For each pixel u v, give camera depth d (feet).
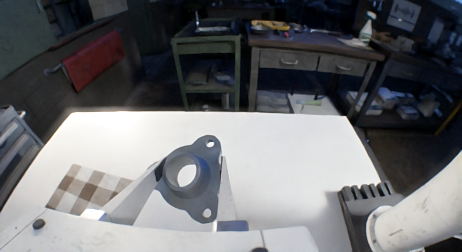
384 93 5.220
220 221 0.248
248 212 1.180
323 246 0.957
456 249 1.983
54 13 9.171
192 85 4.596
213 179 0.567
